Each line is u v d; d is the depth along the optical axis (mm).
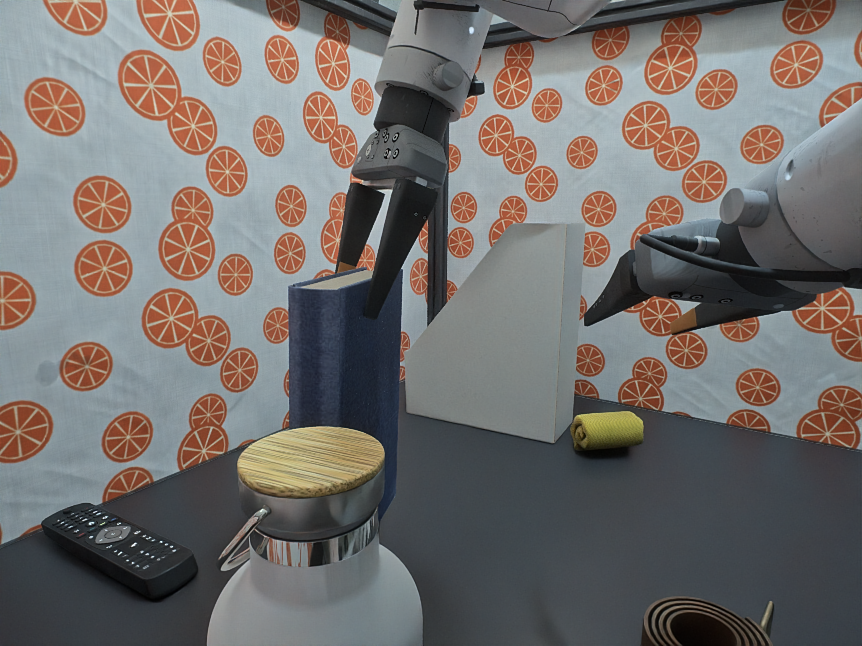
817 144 262
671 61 861
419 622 191
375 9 879
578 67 939
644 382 964
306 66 815
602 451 801
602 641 450
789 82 784
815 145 263
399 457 775
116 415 645
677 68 858
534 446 816
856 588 516
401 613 183
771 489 697
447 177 1106
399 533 595
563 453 793
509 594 503
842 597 504
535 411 827
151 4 622
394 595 186
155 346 674
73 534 551
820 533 604
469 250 1111
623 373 981
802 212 268
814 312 812
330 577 172
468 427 883
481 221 1086
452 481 709
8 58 520
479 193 1079
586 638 453
